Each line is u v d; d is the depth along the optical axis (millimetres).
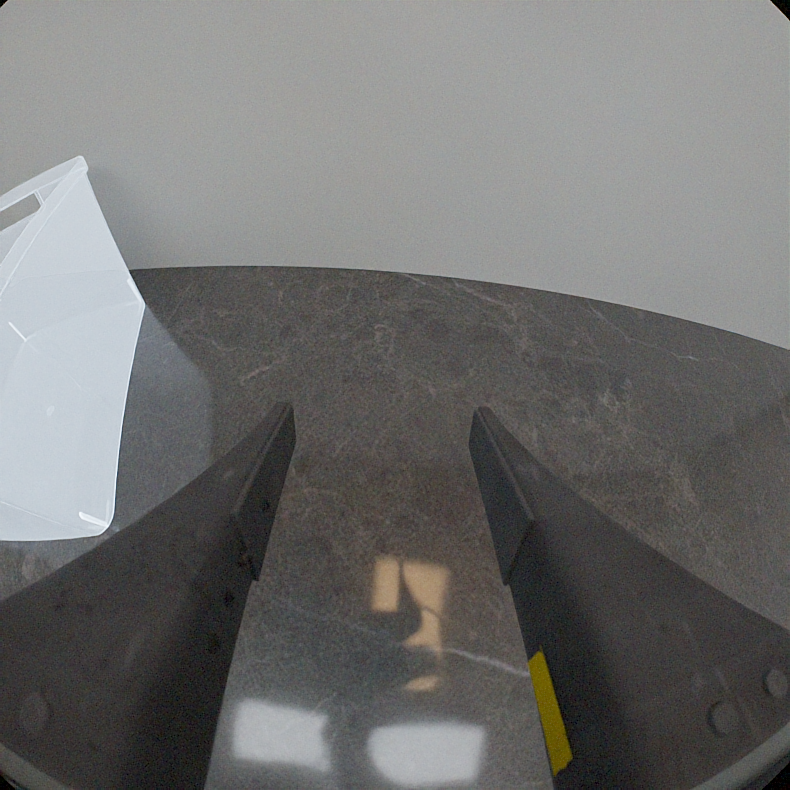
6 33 120
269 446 77
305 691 222
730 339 425
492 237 387
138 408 344
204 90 249
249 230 405
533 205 342
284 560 277
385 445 333
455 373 374
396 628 252
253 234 410
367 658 239
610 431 343
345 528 294
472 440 99
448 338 398
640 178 284
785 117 156
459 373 374
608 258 381
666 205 300
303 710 213
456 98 257
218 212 381
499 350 391
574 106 241
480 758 192
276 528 291
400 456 328
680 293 399
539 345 397
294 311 414
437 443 335
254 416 344
